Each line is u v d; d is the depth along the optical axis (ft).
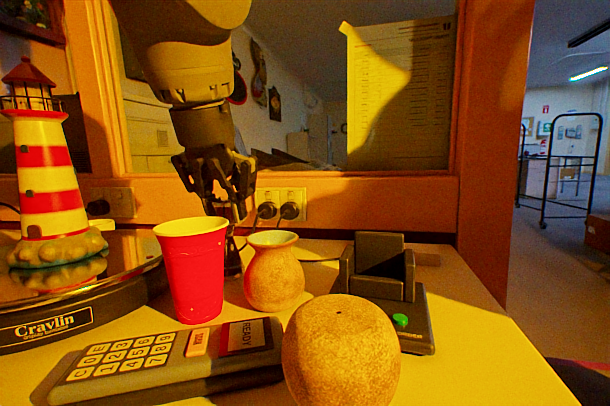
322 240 2.084
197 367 0.773
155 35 1.020
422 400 0.770
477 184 1.863
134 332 1.093
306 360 0.561
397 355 0.595
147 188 2.371
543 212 11.557
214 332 0.903
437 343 0.982
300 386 0.568
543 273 7.724
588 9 13.342
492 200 1.861
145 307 1.263
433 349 0.894
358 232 1.296
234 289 1.390
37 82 1.200
